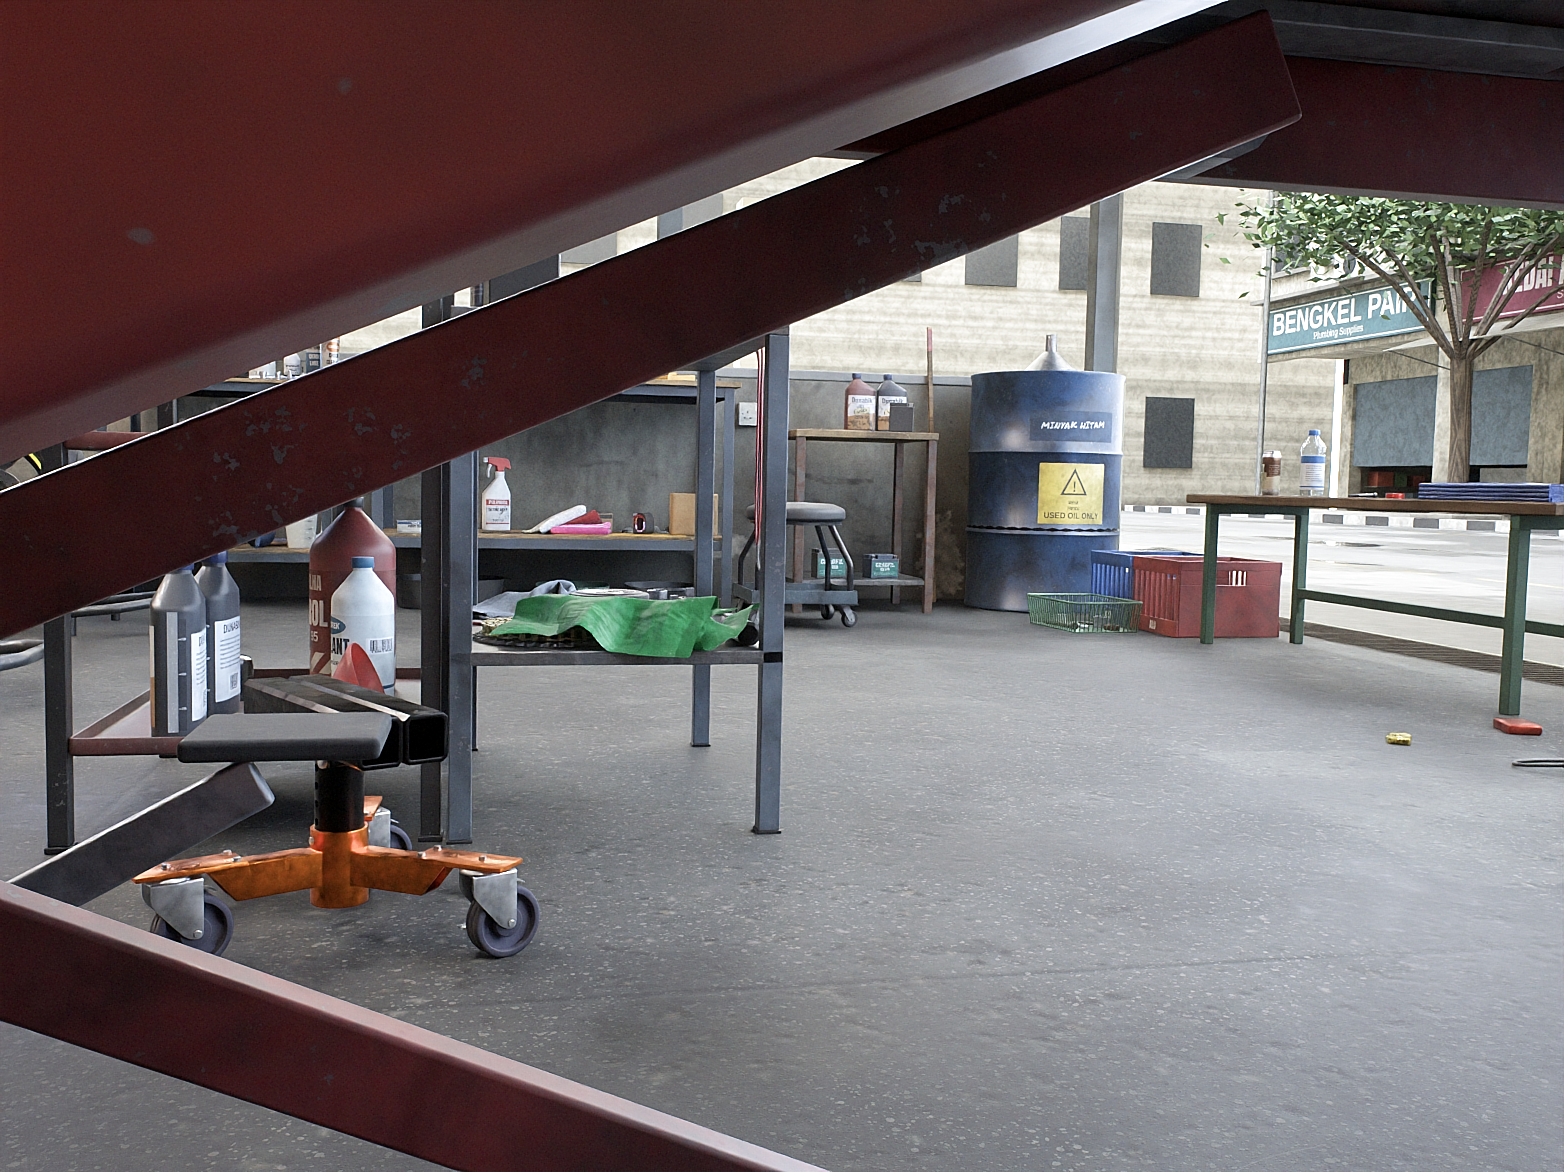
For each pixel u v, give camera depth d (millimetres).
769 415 1737
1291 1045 1132
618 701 2816
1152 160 582
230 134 73
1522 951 1380
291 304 76
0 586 502
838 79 80
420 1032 514
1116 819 1897
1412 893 1573
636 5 77
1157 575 4580
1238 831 1844
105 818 1784
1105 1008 1204
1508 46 643
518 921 1303
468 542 1672
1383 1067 1092
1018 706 2862
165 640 1668
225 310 74
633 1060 1075
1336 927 1443
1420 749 2473
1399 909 1511
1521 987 1278
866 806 1942
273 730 727
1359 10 624
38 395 73
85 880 694
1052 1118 991
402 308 90
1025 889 1556
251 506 518
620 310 541
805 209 553
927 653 3738
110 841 695
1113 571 4903
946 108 659
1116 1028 1160
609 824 1809
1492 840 1825
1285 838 1812
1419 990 1264
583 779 2077
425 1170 898
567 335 538
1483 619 3381
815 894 1520
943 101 95
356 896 1328
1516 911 1513
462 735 1688
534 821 1817
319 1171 894
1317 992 1254
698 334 548
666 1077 1046
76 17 71
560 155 77
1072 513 4988
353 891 1325
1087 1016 1185
